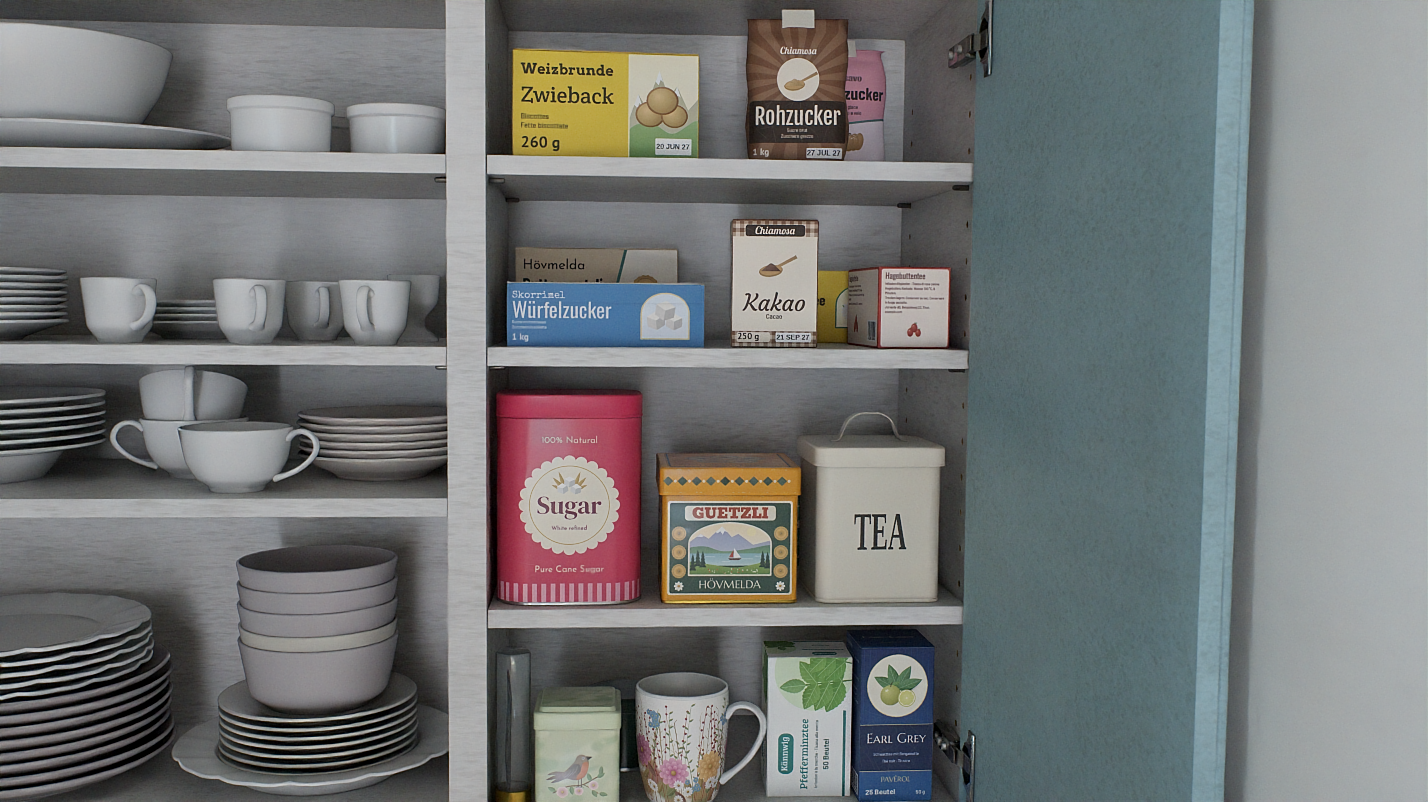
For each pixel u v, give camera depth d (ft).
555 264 4.475
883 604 3.998
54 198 4.658
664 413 4.864
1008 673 3.531
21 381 4.694
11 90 3.864
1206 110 2.435
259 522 4.788
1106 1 2.892
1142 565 2.704
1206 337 2.434
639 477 3.999
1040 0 3.300
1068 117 3.112
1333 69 2.211
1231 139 2.402
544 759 3.965
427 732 4.442
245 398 4.753
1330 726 2.214
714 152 4.810
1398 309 2.030
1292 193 2.340
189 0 4.293
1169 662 2.581
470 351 3.811
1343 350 2.179
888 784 4.106
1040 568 3.292
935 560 4.031
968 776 3.938
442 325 4.785
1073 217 3.080
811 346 3.989
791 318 3.983
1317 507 2.256
